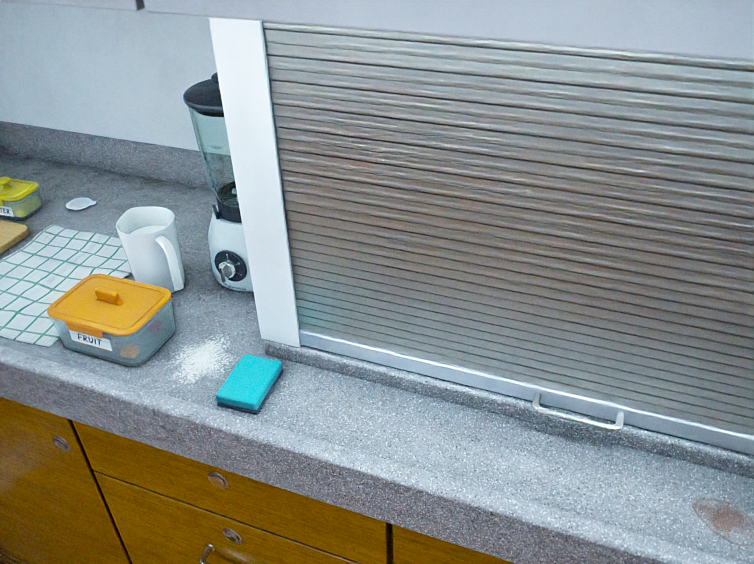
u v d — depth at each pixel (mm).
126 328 1031
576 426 930
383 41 739
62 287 1257
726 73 632
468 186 800
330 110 814
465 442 931
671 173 703
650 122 684
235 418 939
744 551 785
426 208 838
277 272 981
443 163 795
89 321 1048
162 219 1231
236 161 895
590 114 700
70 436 1140
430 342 960
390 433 948
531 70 697
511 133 745
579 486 867
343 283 959
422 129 780
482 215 814
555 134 726
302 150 858
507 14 480
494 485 872
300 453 893
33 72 1573
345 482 891
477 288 877
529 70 698
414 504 862
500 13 482
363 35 743
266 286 1006
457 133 767
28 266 1319
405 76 752
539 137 735
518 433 941
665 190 715
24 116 1665
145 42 1410
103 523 1289
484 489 832
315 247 940
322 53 773
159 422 980
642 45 459
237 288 1211
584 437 932
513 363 927
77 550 1417
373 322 980
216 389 1029
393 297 939
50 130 1653
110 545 1336
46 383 1039
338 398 1006
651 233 748
